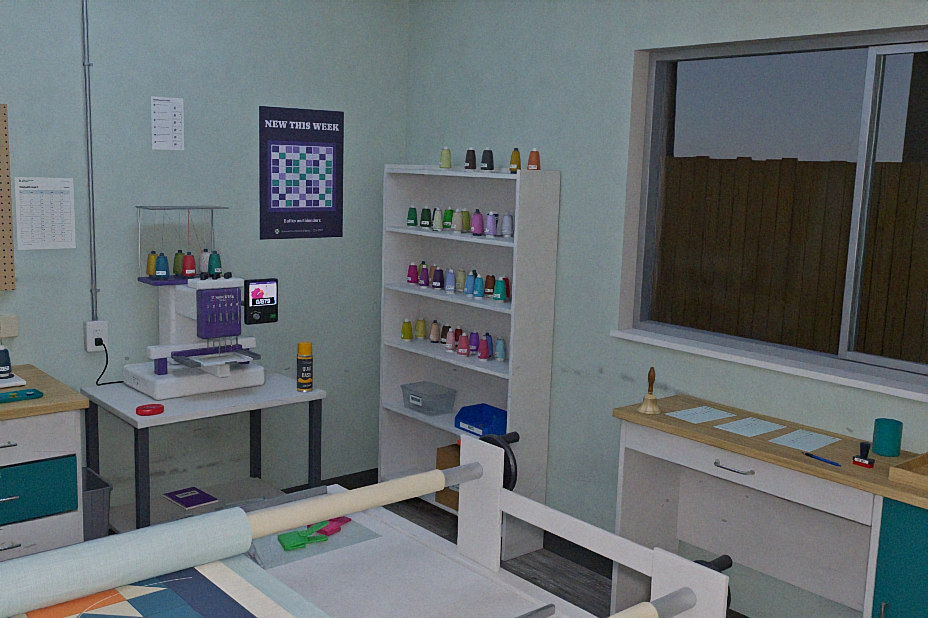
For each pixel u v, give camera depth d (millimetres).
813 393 3194
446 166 4388
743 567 3460
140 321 4027
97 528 3668
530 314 3992
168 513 3943
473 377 4517
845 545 3118
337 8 4433
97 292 3893
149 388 3738
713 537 3513
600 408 3929
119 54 3818
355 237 4677
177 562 1668
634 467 3413
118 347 3982
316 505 1875
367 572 2155
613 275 3820
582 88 3869
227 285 3740
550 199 3973
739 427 3158
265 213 4337
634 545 1831
